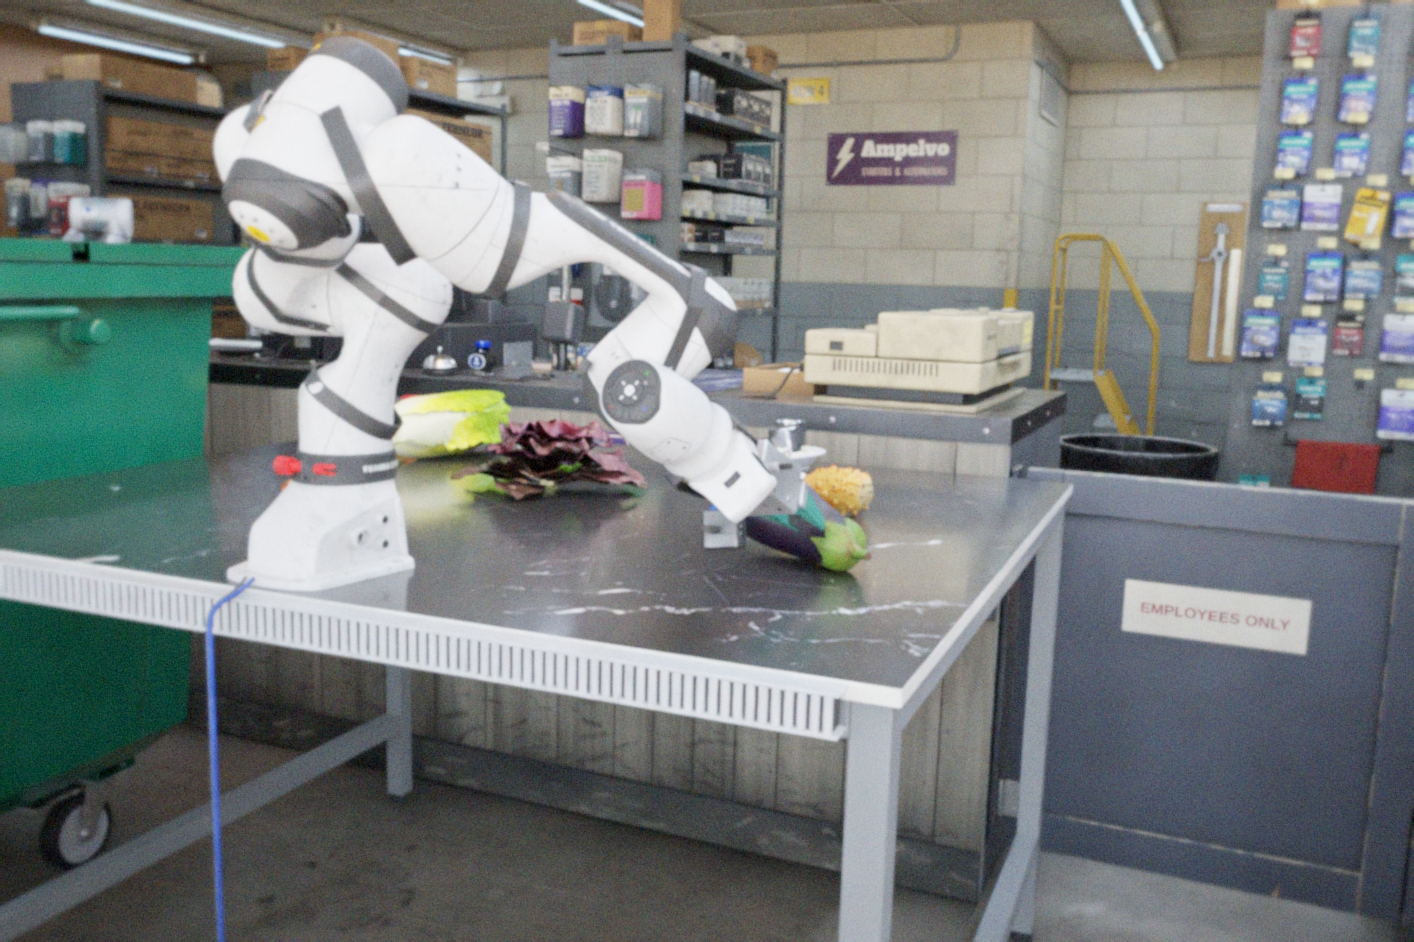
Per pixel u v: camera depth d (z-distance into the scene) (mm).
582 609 1365
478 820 2889
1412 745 2243
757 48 5854
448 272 1201
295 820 2862
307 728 3248
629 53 5227
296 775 2606
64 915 2423
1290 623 2307
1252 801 2378
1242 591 2335
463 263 1186
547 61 7895
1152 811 2457
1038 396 2913
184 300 2472
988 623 2482
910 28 6951
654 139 5089
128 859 2210
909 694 1160
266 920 2425
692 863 2708
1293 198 4259
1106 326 7314
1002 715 2546
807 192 7317
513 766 2995
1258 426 4515
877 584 1512
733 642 1258
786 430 2339
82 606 1477
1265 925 2512
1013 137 6806
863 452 2540
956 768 2549
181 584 1434
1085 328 8127
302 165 1138
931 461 2485
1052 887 2645
